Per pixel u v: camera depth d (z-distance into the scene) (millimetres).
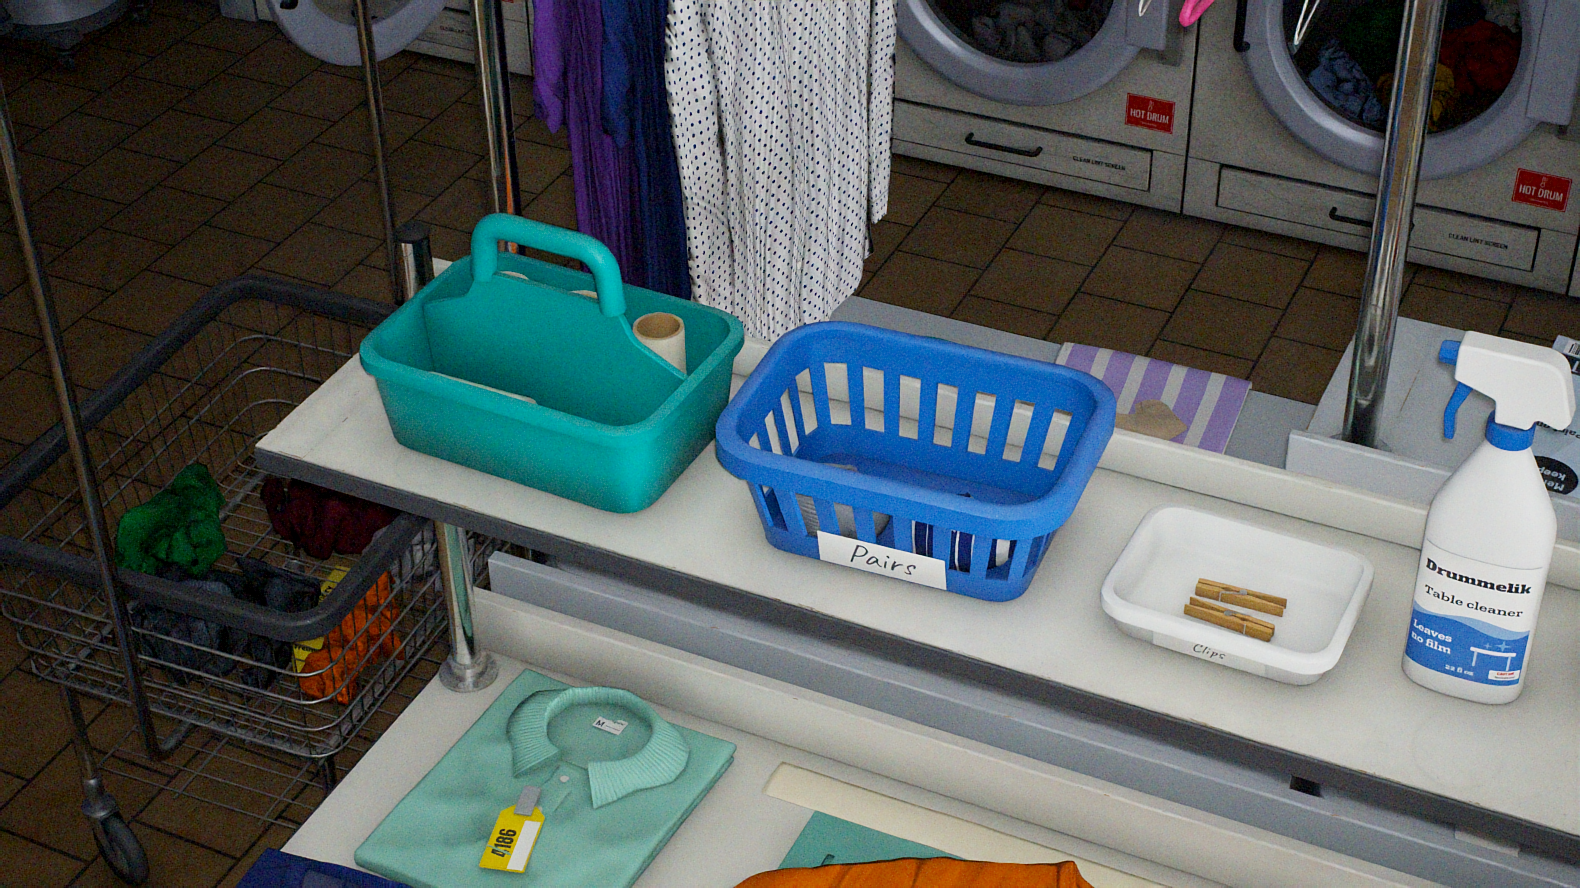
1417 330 2198
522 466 2012
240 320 4770
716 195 2268
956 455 2013
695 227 2238
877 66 2576
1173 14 4736
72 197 5198
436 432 2041
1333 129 4694
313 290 3569
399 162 5291
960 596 1899
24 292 4878
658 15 2249
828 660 2402
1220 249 4901
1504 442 1658
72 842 3579
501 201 2316
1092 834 2273
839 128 2526
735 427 1894
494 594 2501
